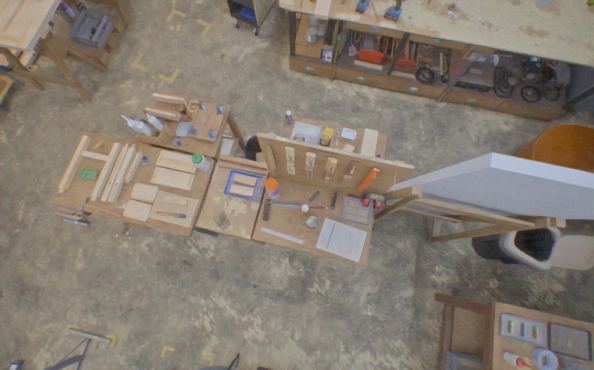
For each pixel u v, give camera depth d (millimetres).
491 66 2847
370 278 2619
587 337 1690
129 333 2492
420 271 2636
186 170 2046
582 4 2378
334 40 2568
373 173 1414
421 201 1536
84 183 2034
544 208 1264
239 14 3232
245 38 3350
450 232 2734
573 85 2976
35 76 2898
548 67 2947
